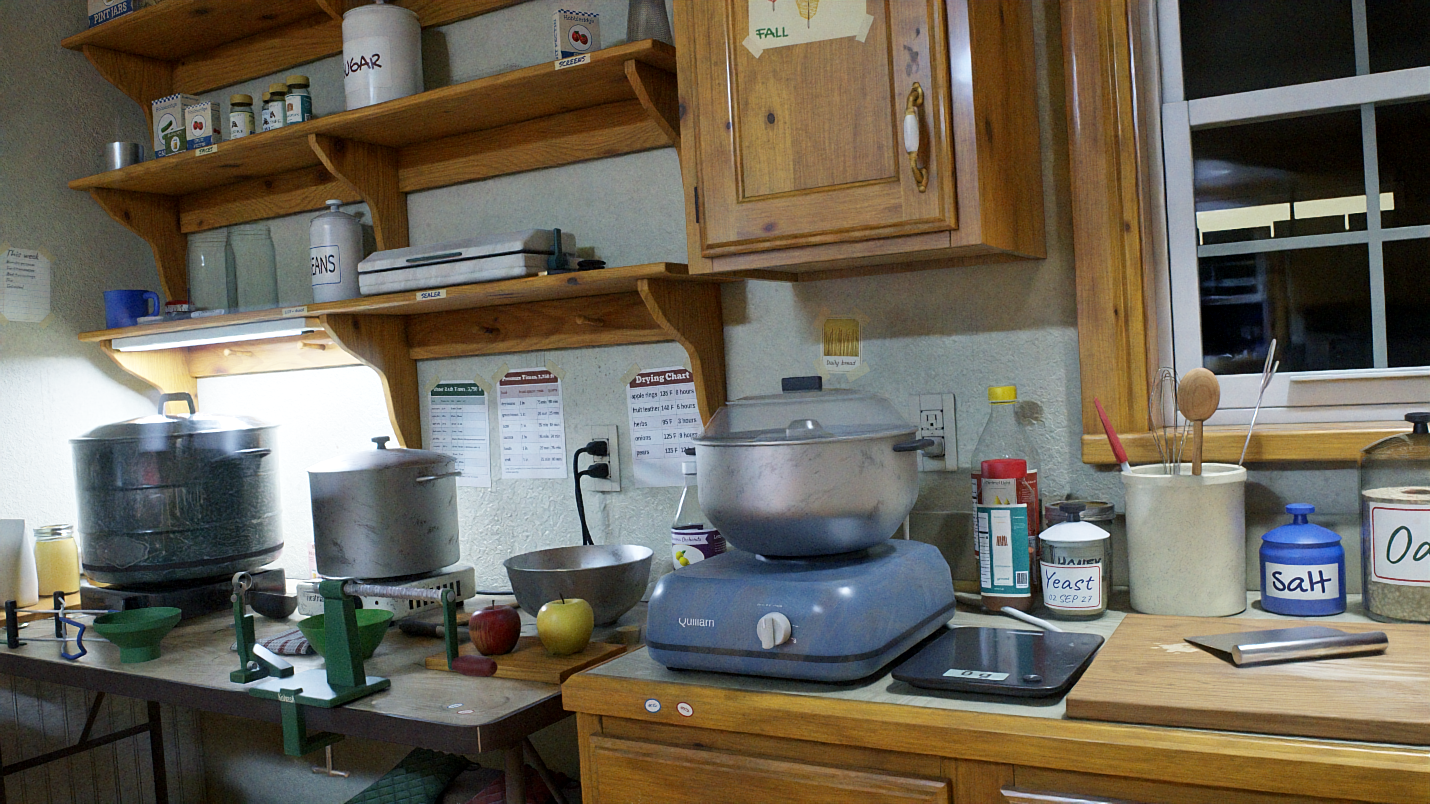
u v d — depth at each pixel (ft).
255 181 7.844
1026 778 3.387
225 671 5.220
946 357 5.515
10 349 7.482
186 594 6.290
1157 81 5.184
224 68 7.953
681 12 4.976
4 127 7.482
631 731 4.103
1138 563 4.540
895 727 3.509
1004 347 5.370
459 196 6.999
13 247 7.519
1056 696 3.535
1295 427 4.758
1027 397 5.329
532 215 6.724
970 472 5.486
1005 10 4.806
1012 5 4.907
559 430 6.707
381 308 6.463
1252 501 4.863
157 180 7.667
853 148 4.571
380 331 6.988
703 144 4.882
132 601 6.261
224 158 7.116
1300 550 4.311
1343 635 3.505
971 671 3.663
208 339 7.235
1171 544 4.410
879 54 4.493
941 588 4.361
